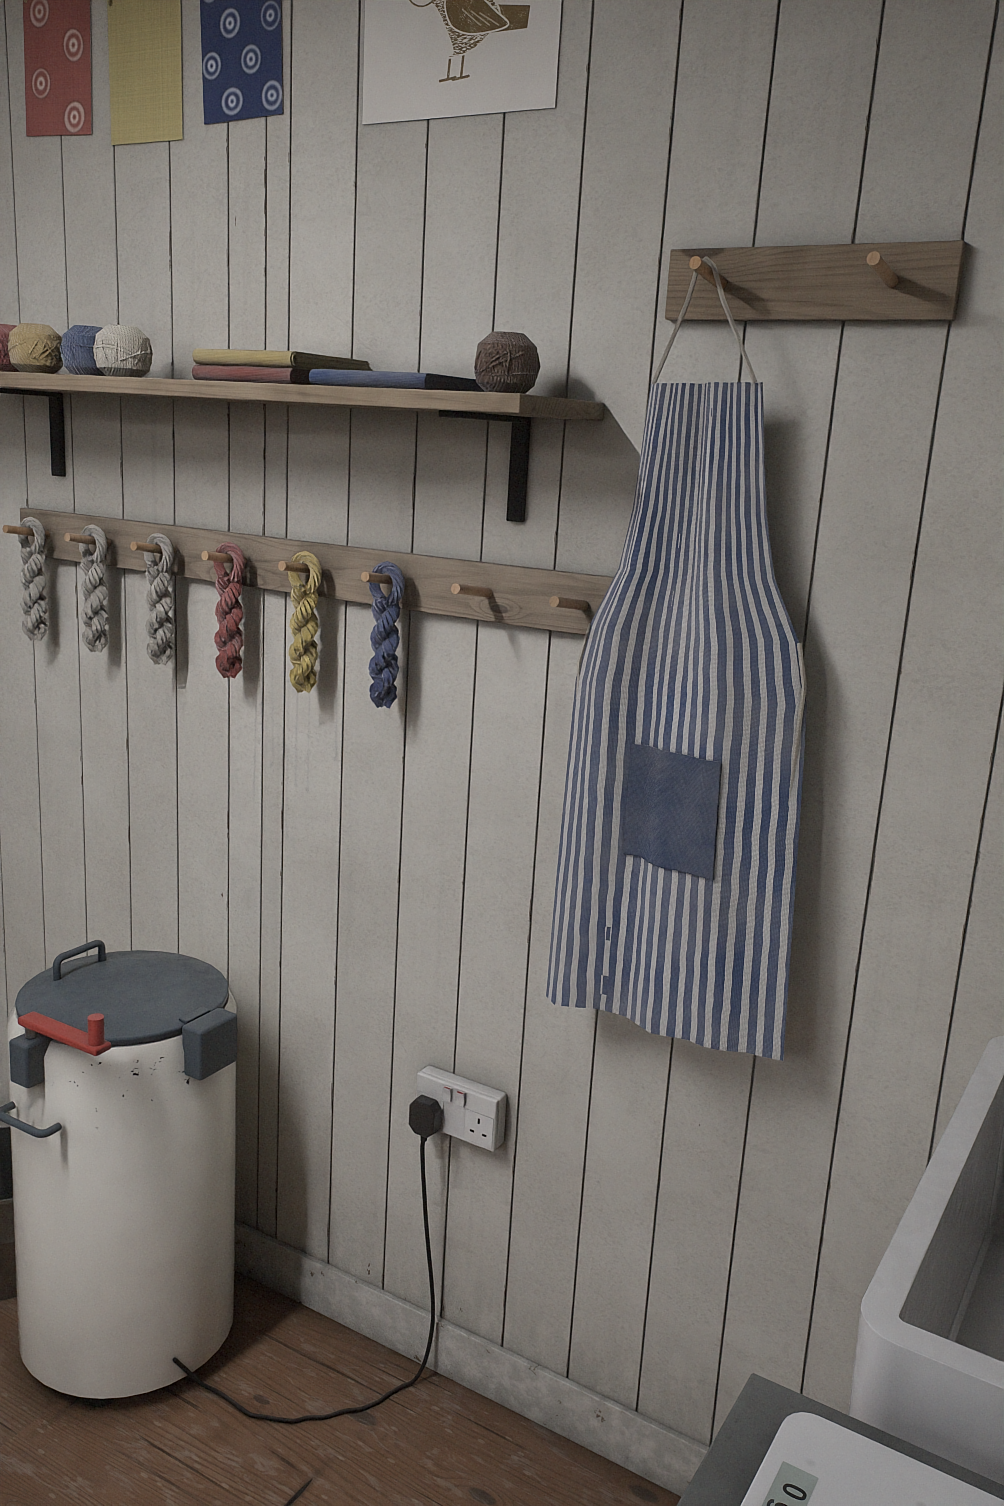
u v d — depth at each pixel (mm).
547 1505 1833
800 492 1502
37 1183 1872
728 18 1445
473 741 1815
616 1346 1886
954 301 1361
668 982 1611
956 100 1340
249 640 2002
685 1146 1757
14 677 2318
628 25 1505
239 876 2114
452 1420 1977
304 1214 2185
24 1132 1871
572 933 1681
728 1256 1755
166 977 1984
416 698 1853
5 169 2083
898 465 1438
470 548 1756
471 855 1855
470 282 1678
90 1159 1835
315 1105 2122
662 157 1513
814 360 1465
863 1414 958
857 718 1517
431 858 1895
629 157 1534
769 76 1434
